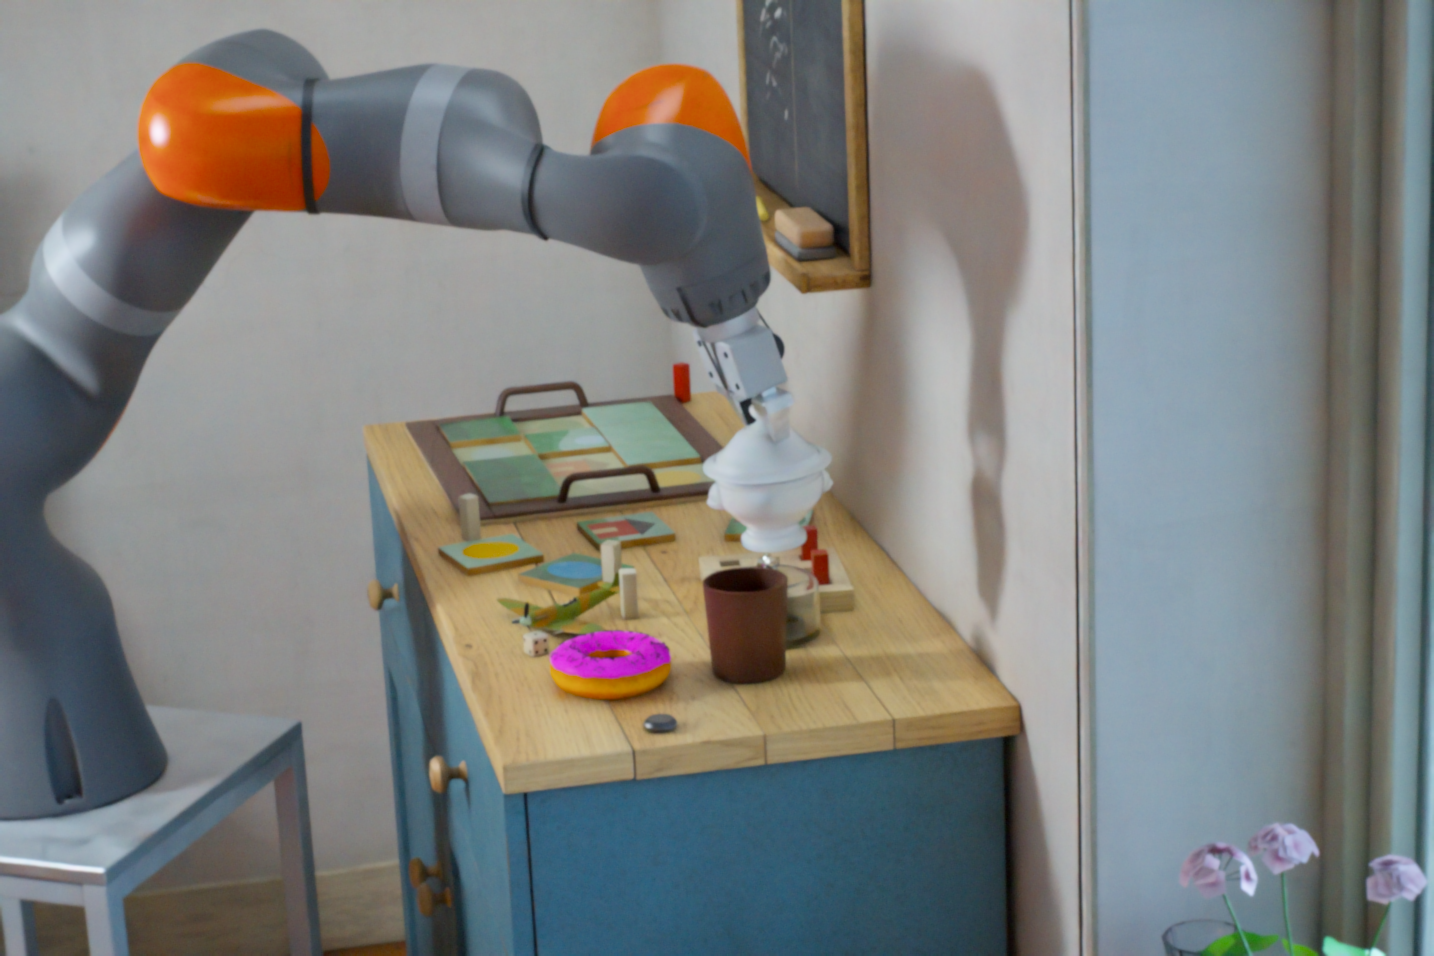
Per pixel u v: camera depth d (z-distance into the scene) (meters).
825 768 2.668
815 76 3.122
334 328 4.031
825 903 2.703
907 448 2.968
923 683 2.735
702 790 2.650
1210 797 2.548
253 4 3.895
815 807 2.676
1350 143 2.373
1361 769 2.519
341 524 4.104
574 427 3.552
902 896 2.717
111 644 3.005
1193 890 2.569
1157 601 2.490
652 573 3.059
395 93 2.632
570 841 2.637
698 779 2.646
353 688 4.170
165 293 2.797
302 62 2.735
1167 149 2.387
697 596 2.986
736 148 2.584
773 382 2.649
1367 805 2.529
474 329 4.071
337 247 4.003
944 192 2.751
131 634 4.086
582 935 2.664
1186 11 2.360
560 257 4.068
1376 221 2.390
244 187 2.643
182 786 3.015
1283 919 2.594
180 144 2.635
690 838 2.660
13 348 2.901
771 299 3.499
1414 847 2.497
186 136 2.632
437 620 2.998
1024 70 2.488
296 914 3.217
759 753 2.640
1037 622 2.608
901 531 3.025
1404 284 2.360
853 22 2.957
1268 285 2.435
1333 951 2.400
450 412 4.094
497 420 3.561
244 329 4.006
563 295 4.083
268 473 4.065
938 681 2.738
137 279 2.775
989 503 2.714
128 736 3.005
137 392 4.000
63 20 3.852
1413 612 2.438
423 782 3.427
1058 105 2.413
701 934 2.687
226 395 4.025
